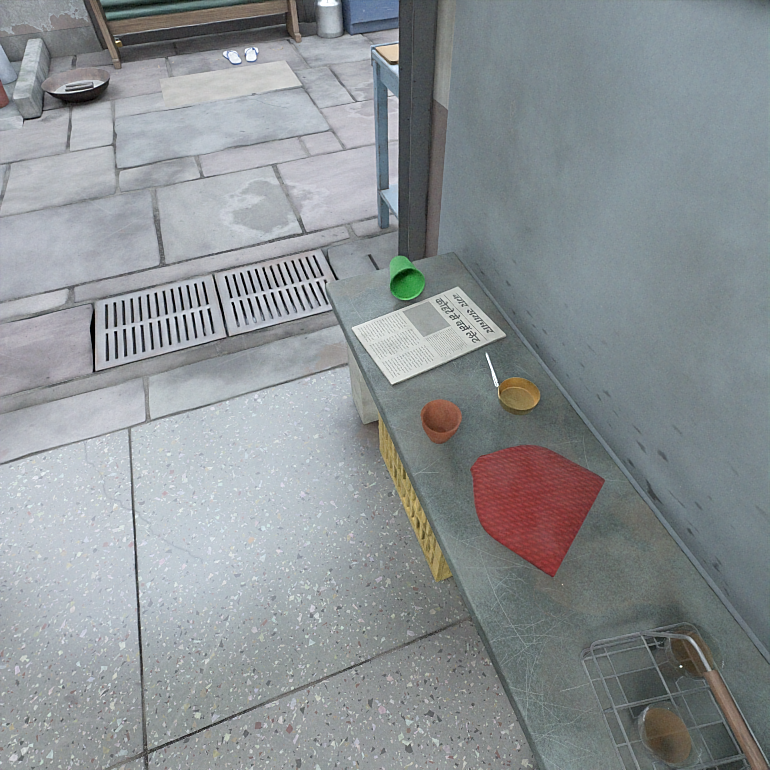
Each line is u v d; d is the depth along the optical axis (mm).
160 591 1209
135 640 1140
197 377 1640
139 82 3280
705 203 600
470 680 1075
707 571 771
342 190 2365
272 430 1500
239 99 3065
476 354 1083
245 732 1025
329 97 3055
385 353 1082
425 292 1216
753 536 670
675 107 602
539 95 829
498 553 806
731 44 521
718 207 586
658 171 650
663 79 606
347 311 1179
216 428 1509
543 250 942
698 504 749
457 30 1008
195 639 1139
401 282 1237
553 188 863
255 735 1022
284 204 2298
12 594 1211
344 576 1221
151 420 1537
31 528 1318
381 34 3782
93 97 3071
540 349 1048
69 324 1816
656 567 787
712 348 648
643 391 793
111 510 1346
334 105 2990
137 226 2212
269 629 1149
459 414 903
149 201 2343
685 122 595
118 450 1467
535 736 653
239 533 1297
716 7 525
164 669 1102
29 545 1289
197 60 3513
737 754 636
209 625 1157
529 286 1024
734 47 519
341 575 1223
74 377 1661
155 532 1304
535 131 865
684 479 762
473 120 1048
